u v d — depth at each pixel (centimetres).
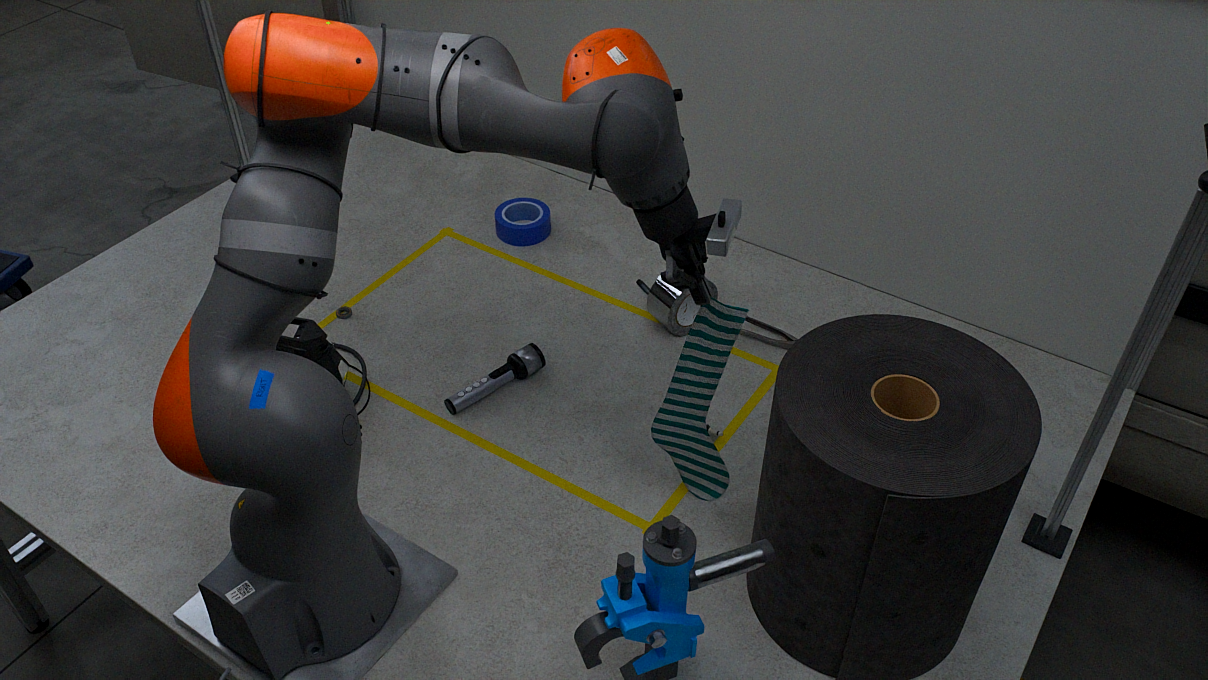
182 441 119.4
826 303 200.9
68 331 195.6
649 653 132.6
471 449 172.3
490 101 115.5
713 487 163.0
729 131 202.9
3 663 226.0
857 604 127.4
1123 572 242.8
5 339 194.0
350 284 206.1
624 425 176.4
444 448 172.5
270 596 132.7
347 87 114.5
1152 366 197.3
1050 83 162.2
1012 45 162.3
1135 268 171.3
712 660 142.4
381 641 143.2
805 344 132.1
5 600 225.0
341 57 113.7
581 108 112.5
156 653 227.7
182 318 198.4
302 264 119.8
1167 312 170.8
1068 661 225.2
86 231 349.3
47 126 403.0
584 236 218.1
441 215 224.3
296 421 117.9
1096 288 177.3
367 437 174.5
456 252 214.1
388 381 184.9
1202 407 196.8
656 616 126.4
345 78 114.1
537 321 197.2
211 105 415.1
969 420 121.8
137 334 194.9
